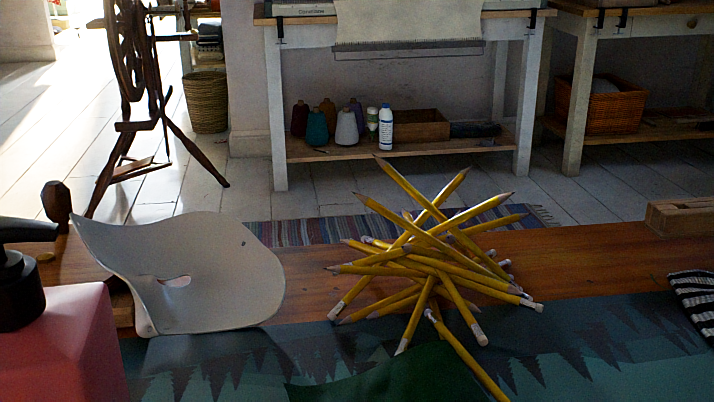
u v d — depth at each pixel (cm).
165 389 46.0
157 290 53.2
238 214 252.3
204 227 60.6
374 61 305.2
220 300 56.3
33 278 30.1
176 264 58.5
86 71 502.6
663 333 51.5
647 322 52.9
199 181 285.2
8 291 29.1
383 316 51.7
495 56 301.3
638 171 289.4
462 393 41.7
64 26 620.1
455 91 316.6
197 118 344.7
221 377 47.2
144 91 249.3
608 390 45.3
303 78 303.9
